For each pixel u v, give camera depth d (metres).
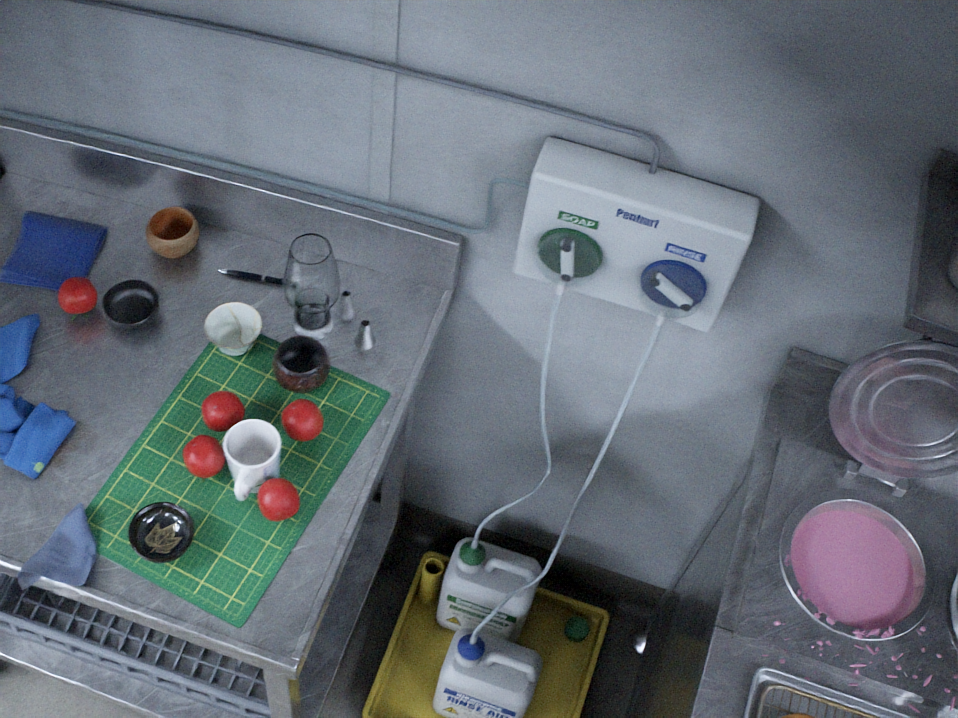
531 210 1.511
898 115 1.235
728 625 1.572
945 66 1.152
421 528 2.621
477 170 1.597
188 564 1.635
